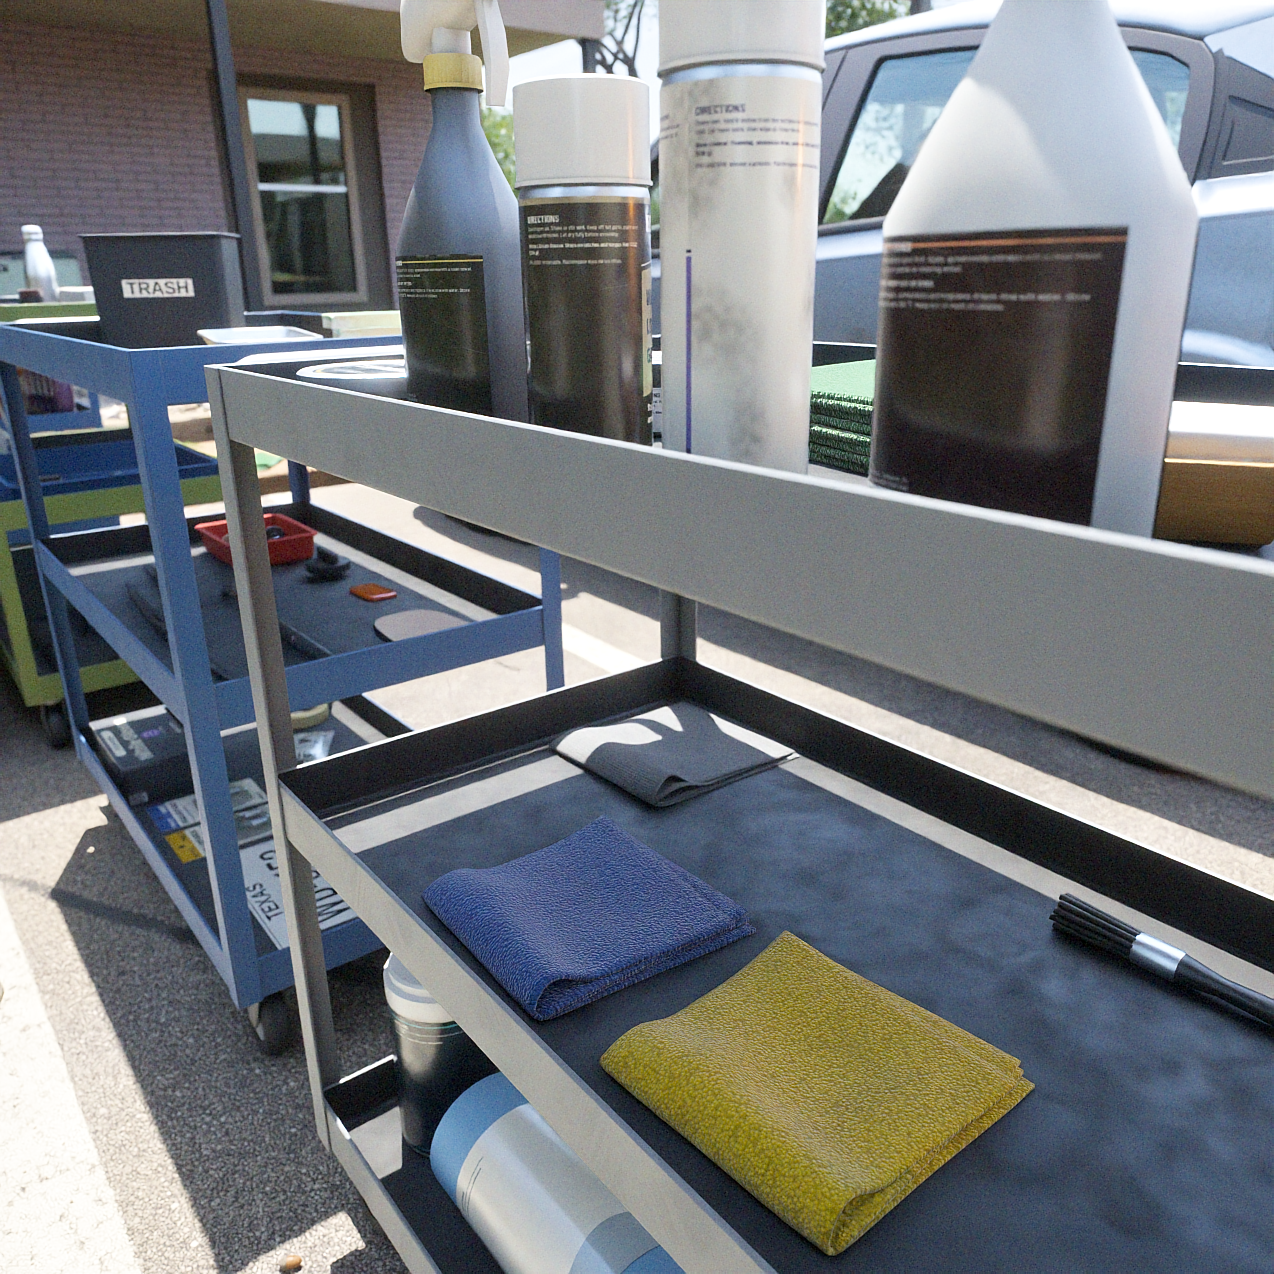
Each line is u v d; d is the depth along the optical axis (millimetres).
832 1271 499
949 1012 670
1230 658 237
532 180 488
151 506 1010
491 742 1028
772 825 898
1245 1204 530
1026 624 277
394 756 964
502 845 874
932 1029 633
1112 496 328
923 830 885
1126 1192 539
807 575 336
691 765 990
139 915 1604
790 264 416
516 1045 602
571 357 508
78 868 1735
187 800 1675
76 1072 1289
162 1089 1260
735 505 356
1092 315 309
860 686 2421
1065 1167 554
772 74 390
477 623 1272
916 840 870
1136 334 312
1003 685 286
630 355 514
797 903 787
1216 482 416
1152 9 1816
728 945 740
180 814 1632
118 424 5233
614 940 722
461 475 506
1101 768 2010
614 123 477
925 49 2174
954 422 349
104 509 2065
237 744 1875
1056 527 264
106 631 1370
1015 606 278
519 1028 594
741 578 362
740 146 397
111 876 1710
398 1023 949
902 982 699
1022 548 273
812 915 772
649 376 531
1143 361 317
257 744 1873
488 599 1480
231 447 809
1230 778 243
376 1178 910
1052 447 325
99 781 1723
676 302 428
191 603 1054
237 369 794
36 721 2314
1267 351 1639
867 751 960
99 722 1816
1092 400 317
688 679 1151
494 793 961
